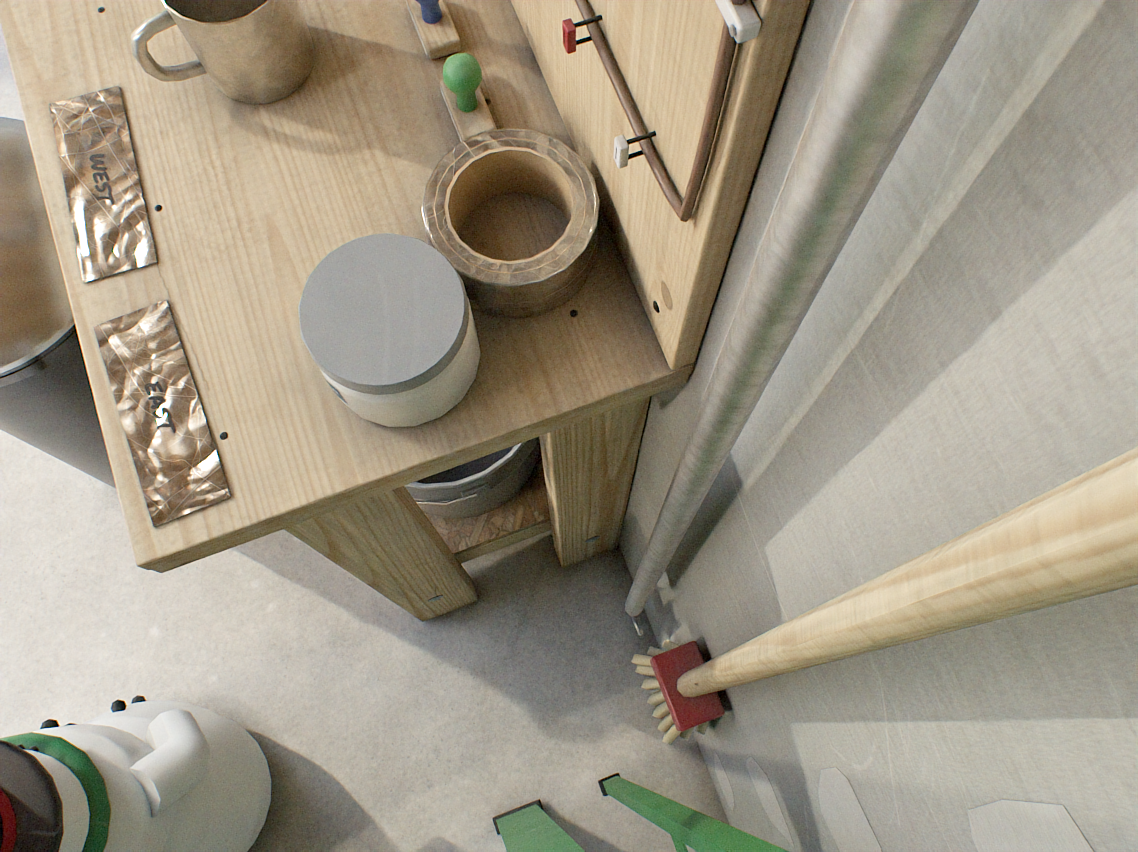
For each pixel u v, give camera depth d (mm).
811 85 332
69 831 909
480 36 690
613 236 637
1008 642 336
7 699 1407
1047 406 264
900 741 489
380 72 682
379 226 647
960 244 278
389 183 656
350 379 535
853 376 385
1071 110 216
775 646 481
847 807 645
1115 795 302
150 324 625
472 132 650
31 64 683
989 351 283
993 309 273
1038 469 280
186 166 660
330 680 1416
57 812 871
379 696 1410
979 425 303
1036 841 371
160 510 590
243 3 678
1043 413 267
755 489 589
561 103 648
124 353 619
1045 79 220
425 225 592
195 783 1071
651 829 1359
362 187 656
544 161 609
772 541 593
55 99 675
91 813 962
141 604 1447
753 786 1013
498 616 1443
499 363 620
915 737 465
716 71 343
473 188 630
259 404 611
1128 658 269
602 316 629
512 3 690
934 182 279
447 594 1301
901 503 383
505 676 1418
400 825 1360
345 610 1445
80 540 1474
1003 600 234
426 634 1435
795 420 472
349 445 604
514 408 611
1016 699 346
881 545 420
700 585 895
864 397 382
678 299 532
